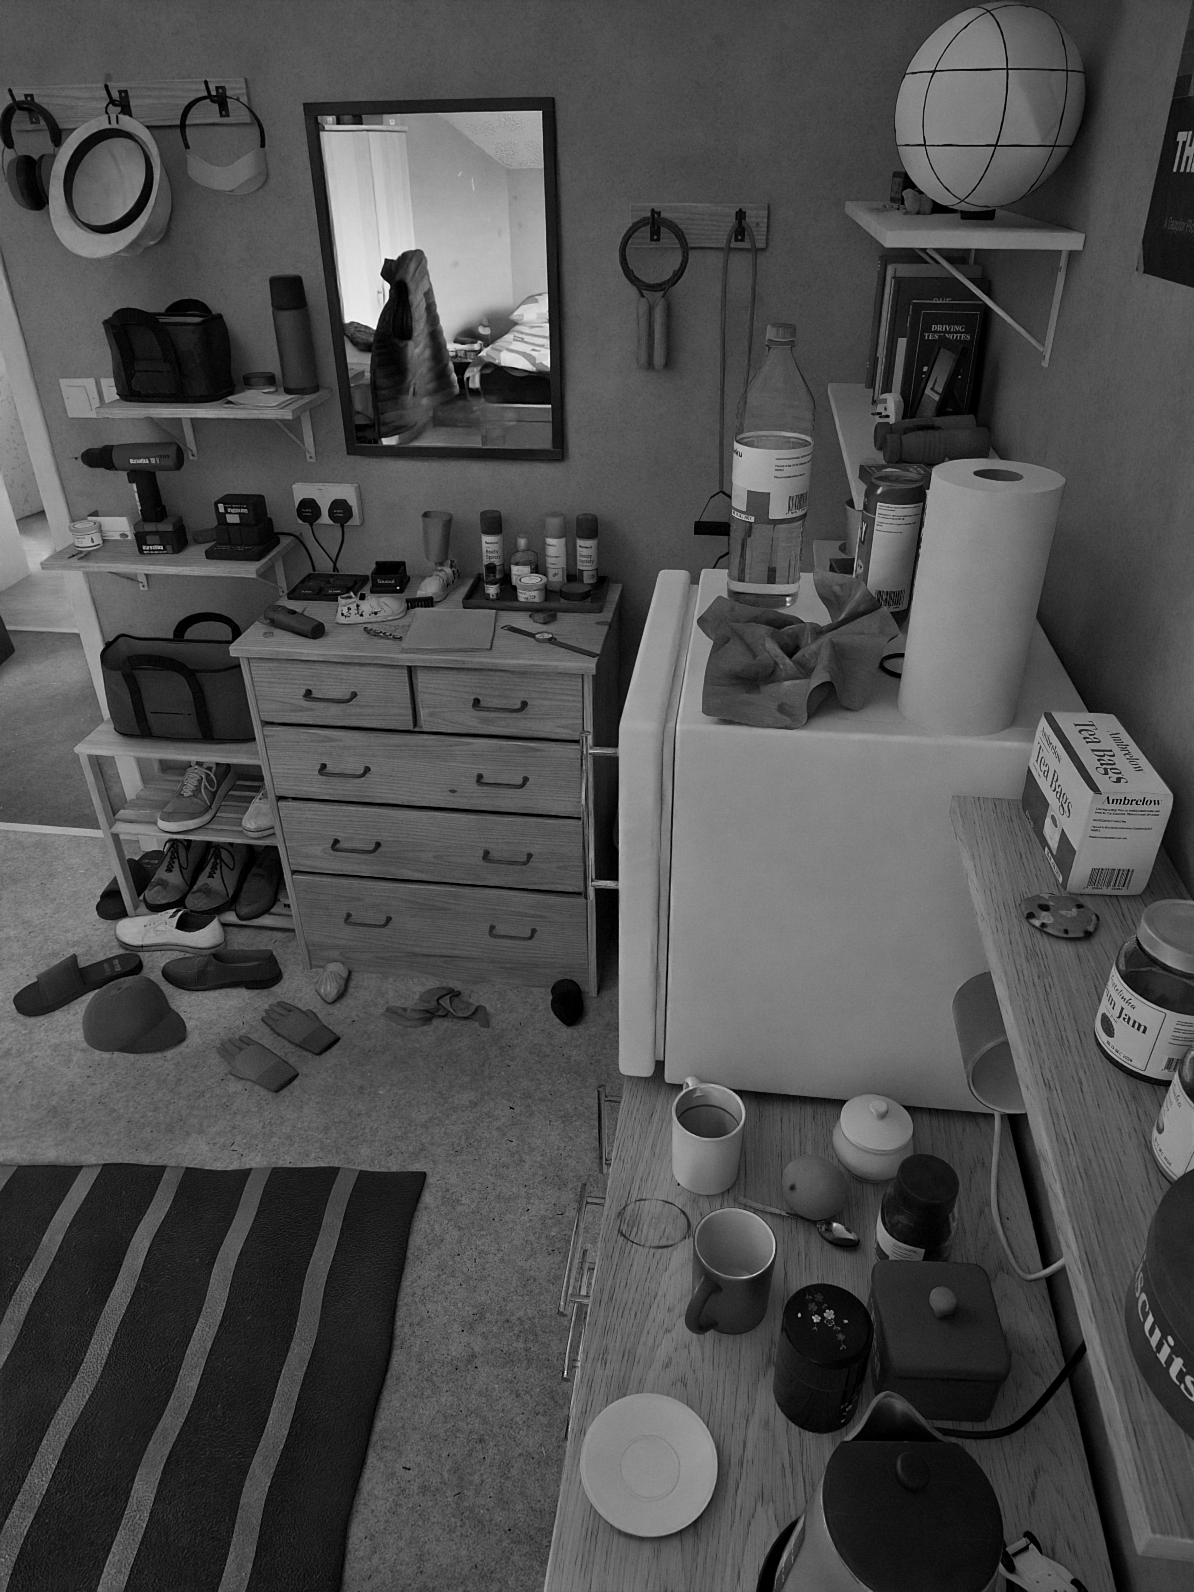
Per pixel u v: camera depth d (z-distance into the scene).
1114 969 0.672
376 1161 2.065
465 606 2.229
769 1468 0.910
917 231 1.232
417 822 2.266
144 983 2.358
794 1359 0.898
